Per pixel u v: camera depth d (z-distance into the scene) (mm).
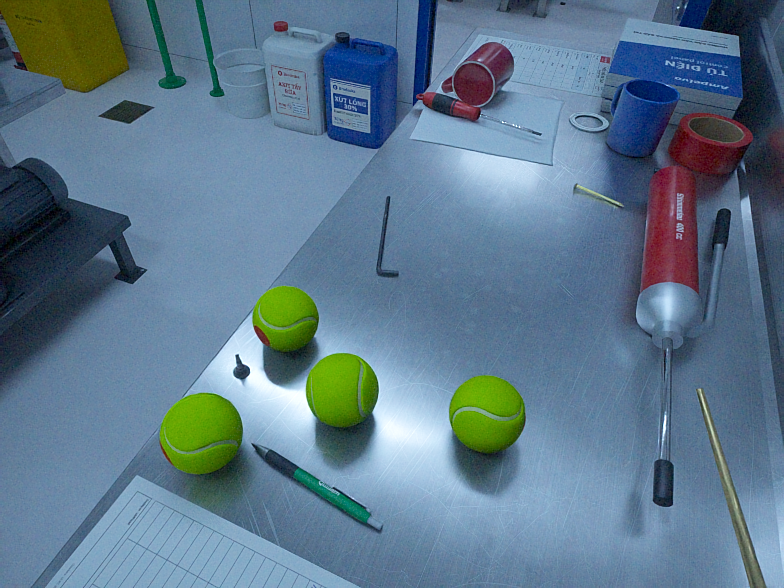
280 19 2634
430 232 700
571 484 463
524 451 484
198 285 1884
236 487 454
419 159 824
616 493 459
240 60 2745
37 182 1629
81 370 1619
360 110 2428
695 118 841
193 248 2021
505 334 581
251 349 558
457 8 3975
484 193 765
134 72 3077
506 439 444
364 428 496
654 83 829
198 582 402
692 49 990
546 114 935
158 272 1925
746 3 1412
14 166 1637
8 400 1539
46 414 1511
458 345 568
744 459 484
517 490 458
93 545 418
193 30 2866
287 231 2105
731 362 561
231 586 400
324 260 657
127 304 1812
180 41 2945
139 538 423
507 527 436
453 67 1067
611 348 571
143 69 3108
